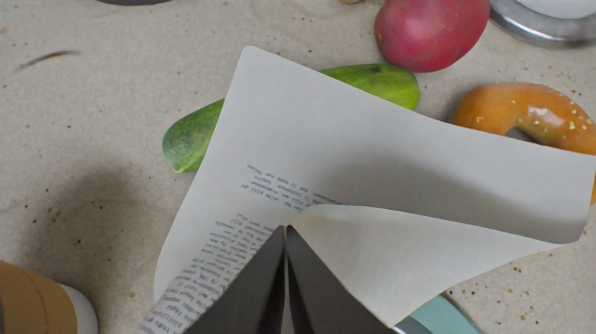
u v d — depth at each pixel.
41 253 0.212
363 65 0.219
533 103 0.222
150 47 0.275
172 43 0.277
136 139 0.244
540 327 0.199
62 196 0.227
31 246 0.214
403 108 0.213
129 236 0.217
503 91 0.222
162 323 0.163
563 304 0.204
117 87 0.260
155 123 0.249
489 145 0.204
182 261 0.201
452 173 0.209
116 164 0.236
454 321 0.186
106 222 0.220
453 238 0.124
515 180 0.194
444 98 0.260
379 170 0.219
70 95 0.257
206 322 0.063
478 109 0.217
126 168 0.235
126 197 0.227
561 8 0.268
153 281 0.207
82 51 0.273
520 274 0.211
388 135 0.217
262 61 0.189
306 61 0.272
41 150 0.239
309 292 0.072
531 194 0.188
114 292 0.204
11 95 0.257
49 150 0.239
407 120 0.215
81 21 0.285
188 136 0.204
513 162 0.198
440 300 0.190
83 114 0.251
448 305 0.189
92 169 0.234
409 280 0.134
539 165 0.192
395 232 0.121
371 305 0.137
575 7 0.265
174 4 0.293
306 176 0.221
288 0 0.297
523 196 0.189
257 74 0.191
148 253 0.213
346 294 0.071
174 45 0.276
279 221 0.218
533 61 0.275
